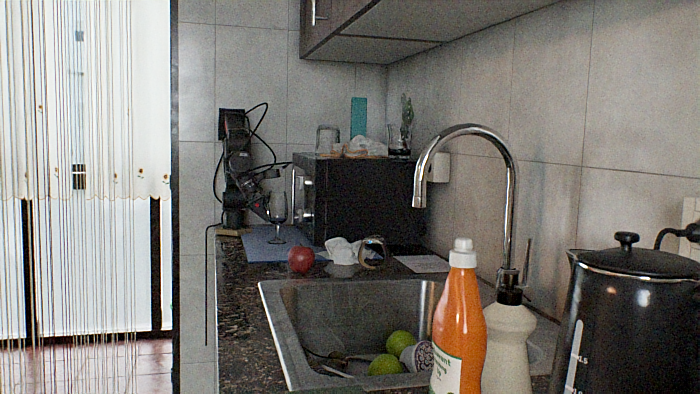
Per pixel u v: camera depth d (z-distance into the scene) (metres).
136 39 2.883
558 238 1.013
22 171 2.880
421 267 1.381
